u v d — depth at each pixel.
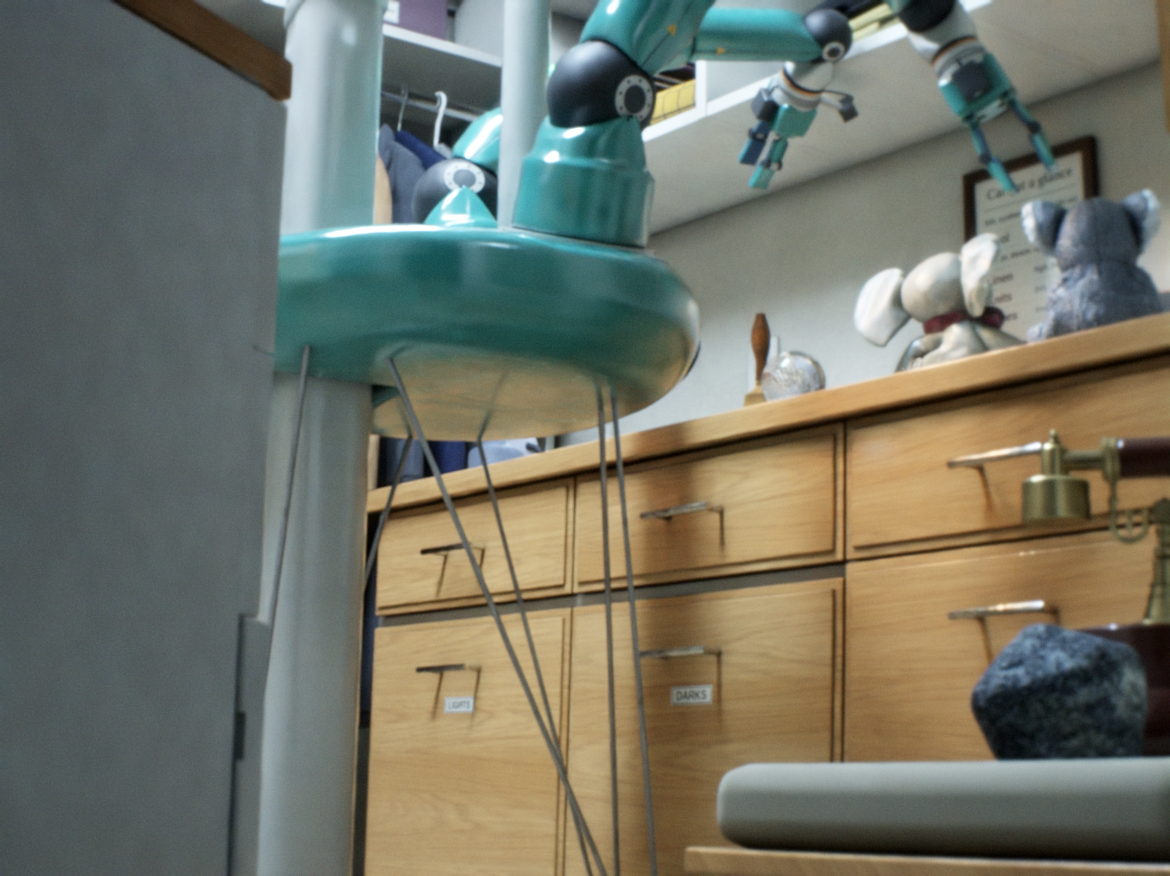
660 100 2.861
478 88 3.615
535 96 2.021
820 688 2.064
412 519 2.836
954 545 1.930
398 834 2.756
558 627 2.491
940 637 1.924
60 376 0.753
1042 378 1.873
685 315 1.823
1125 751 1.019
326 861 1.759
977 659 1.877
